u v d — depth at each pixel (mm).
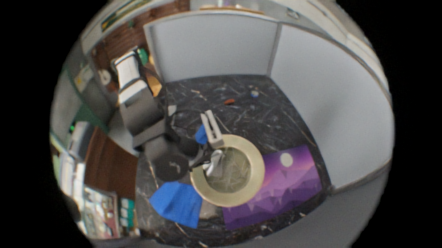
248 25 525
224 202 284
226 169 407
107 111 1650
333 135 370
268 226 293
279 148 496
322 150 457
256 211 335
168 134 147
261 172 338
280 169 432
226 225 306
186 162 153
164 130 140
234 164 427
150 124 160
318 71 383
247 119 599
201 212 337
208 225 307
